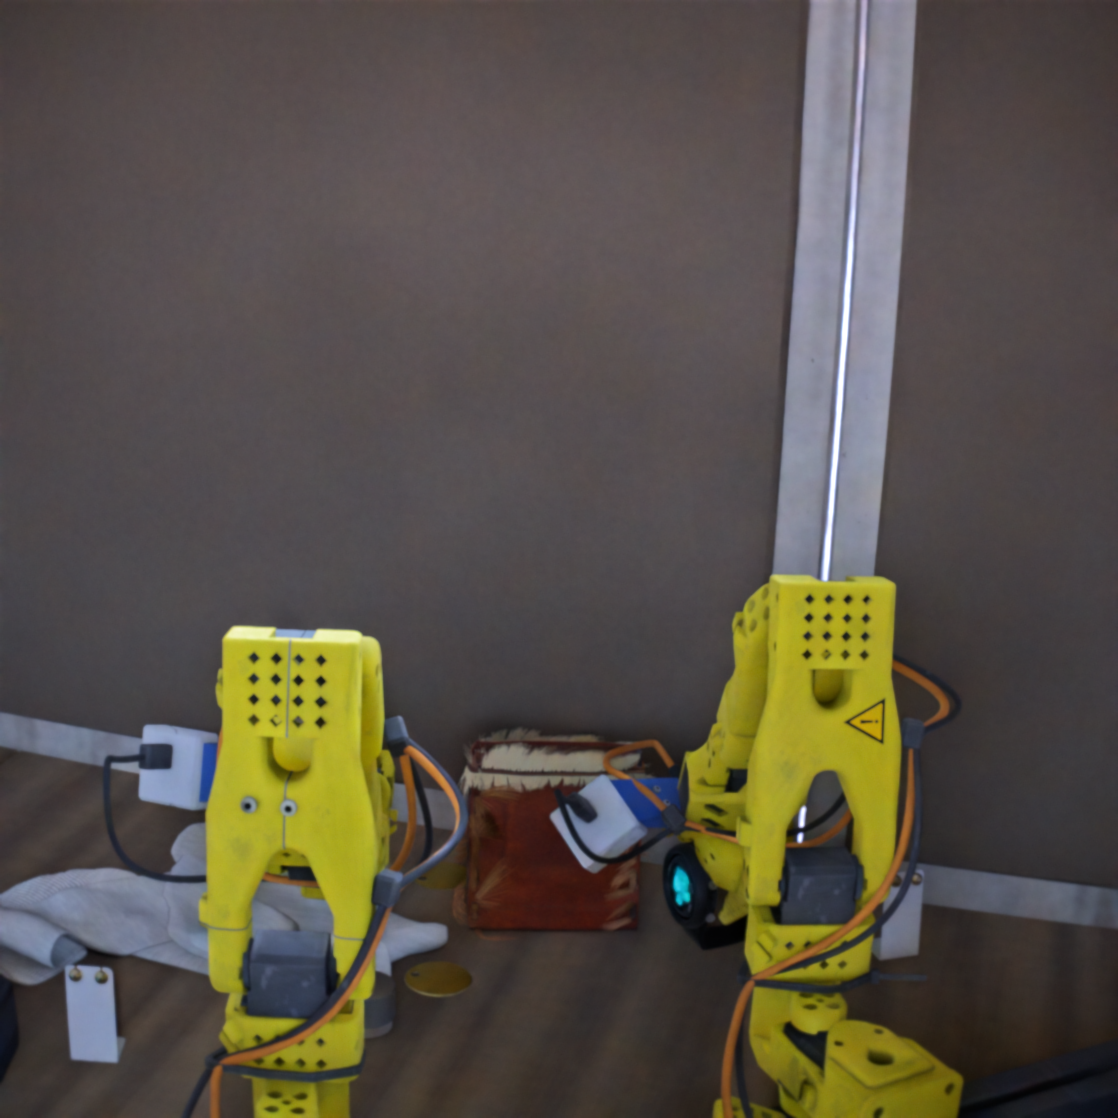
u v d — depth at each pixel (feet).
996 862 3.498
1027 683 3.378
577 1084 2.943
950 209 3.168
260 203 3.539
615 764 3.334
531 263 3.419
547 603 3.611
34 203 3.682
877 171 3.217
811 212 3.274
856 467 3.389
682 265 3.339
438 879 3.630
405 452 3.604
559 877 3.407
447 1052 3.021
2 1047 2.830
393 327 3.535
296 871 2.577
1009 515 3.297
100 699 3.987
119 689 3.964
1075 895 3.504
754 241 3.287
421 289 3.496
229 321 3.631
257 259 3.575
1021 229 3.141
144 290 3.666
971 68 3.082
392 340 3.544
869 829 2.484
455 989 3.218
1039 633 3.344
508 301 3.454
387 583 3.698
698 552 3.491
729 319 3.343
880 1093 2.272
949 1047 3.074
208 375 3.679
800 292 3.323
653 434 3.449
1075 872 3.456
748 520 3.445
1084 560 3.279
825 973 2.519
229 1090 2.867
